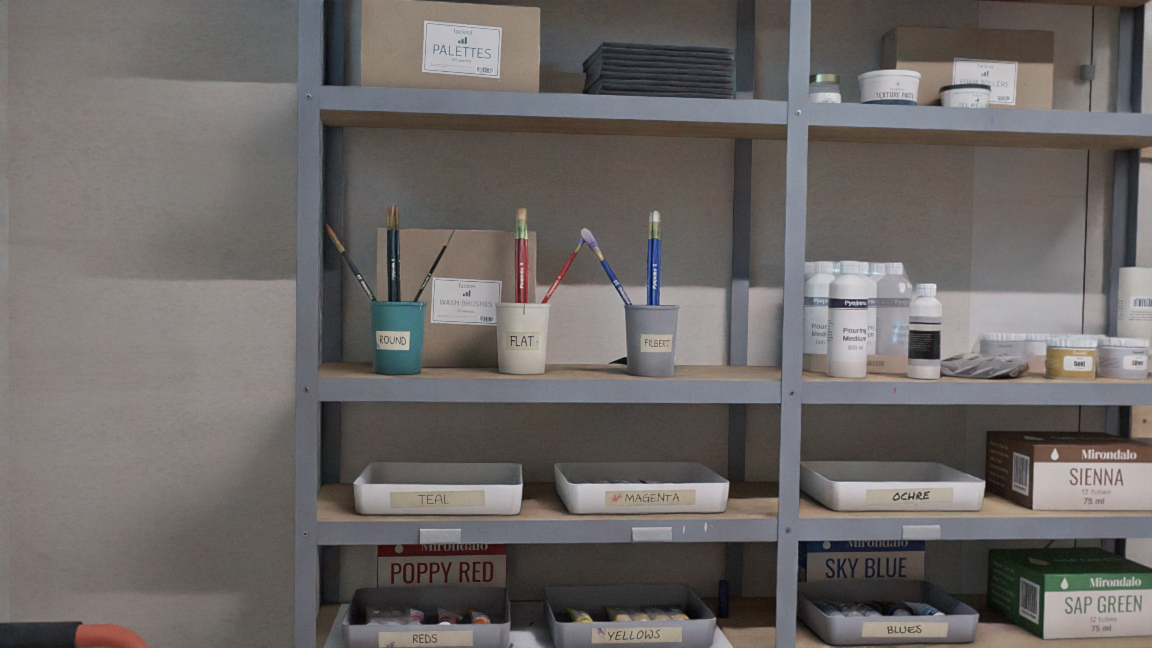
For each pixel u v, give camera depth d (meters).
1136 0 2.225
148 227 2.118
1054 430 2.327
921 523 1.908
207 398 2.142
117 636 1.258
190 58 2.114
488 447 2.203
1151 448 1.993
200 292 2.133
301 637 1.802
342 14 2.118
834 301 1.950
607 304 2.217
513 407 2.205
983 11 2.274
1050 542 2.310
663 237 2.223
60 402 2.114
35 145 2.091
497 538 1.832
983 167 2.288
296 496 1.793
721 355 2.245
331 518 1.824
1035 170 2.300
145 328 2.125
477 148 2.178
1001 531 1.924
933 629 1.953
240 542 2.160
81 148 2.100
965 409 2.304
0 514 2.070
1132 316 2.120
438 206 2.174
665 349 1.908
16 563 2.117
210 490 2.150
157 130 2.113
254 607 2.167
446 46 1.818
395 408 2.181
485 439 2.202
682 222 2.226
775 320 2.254
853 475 2.168
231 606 2.163
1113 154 2.316
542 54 2.184
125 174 2.110
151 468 2.136
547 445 2.215
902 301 2.090
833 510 1.955
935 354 1.933
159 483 2.139
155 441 2.135
